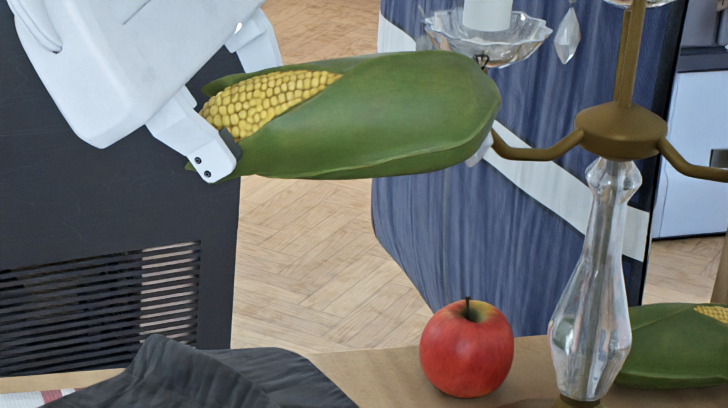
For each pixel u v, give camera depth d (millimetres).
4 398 1302
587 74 1469
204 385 1286
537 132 1554
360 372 1349
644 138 1108
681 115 3340
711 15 3275
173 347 1321
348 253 3368
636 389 1332
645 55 1406
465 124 866
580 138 1124
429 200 1798
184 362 1306
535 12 1537
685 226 3422
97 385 1317
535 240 1580
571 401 1210
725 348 1304
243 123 884
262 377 1333
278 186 3650
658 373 1302
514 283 1623
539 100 1545
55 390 1314
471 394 1304
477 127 869
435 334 1297
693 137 3366
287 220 3499
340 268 3309
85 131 823
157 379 1314
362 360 1366
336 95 869
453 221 1728
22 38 822
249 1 915
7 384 1324
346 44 4462
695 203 3406
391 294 3216
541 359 1371
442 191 1747
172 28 854
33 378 1333
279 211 3538
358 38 4506
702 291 3246
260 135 877
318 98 871
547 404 1241
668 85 1400
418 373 1349
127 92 808
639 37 1105
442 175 1743
